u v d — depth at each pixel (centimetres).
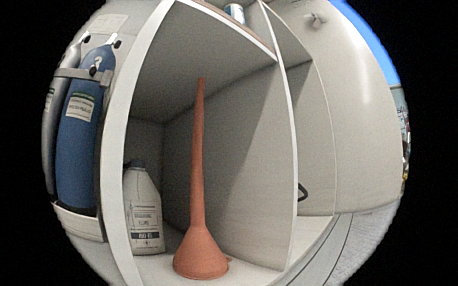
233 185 35.0
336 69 66.3
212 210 38.8
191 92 44.3
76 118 28.2
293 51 65.5
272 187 28.0
